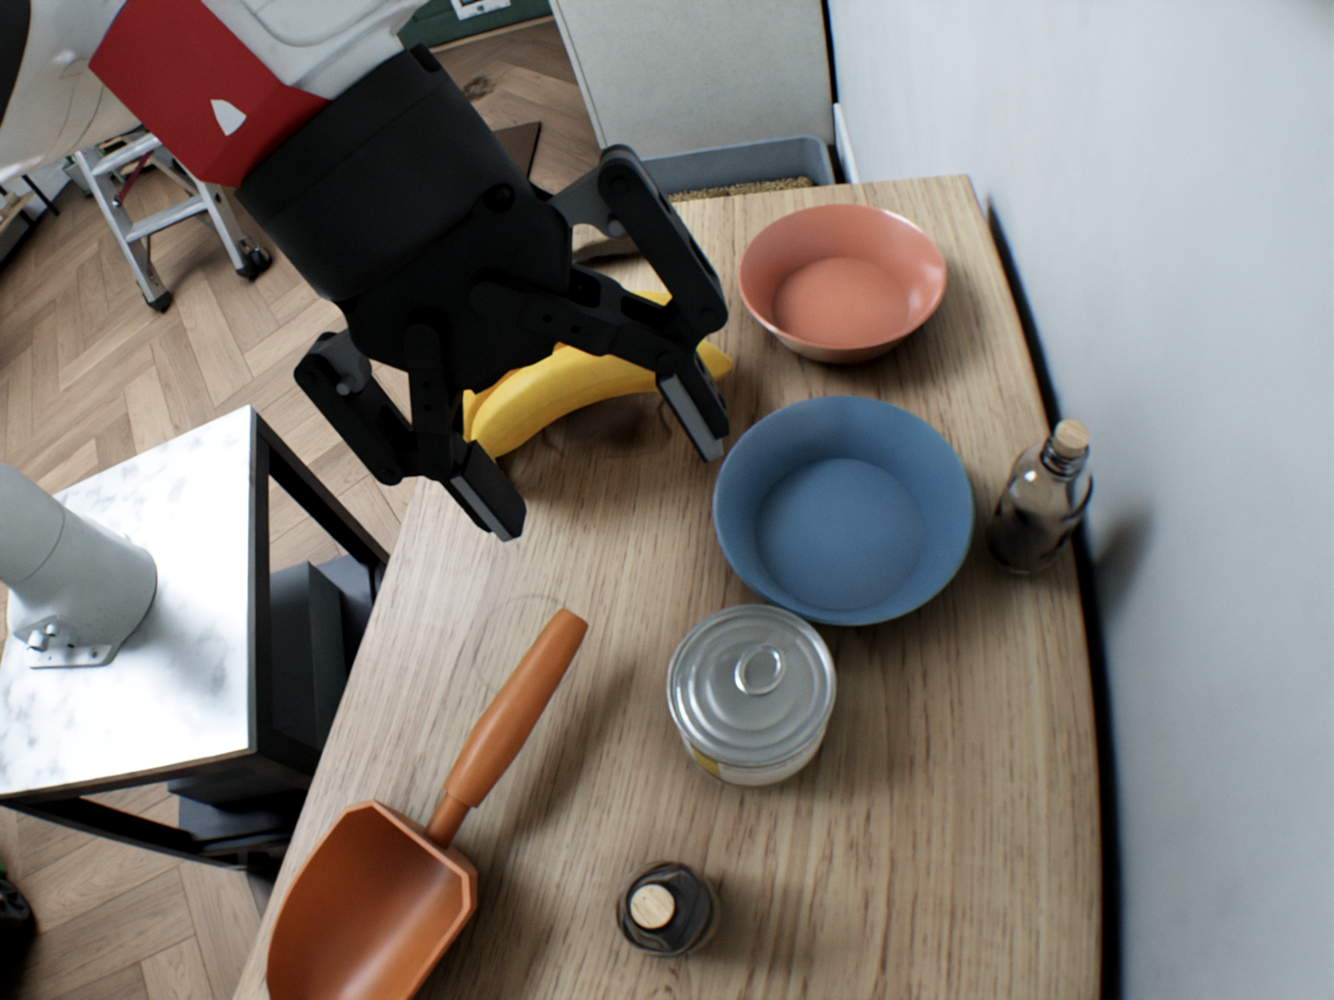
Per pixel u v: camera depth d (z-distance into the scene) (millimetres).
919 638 295
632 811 316
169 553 838
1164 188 196
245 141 183
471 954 303
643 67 1568
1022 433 321
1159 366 214
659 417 453
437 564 466
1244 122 140
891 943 222
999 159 406
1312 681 113
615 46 1550
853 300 424
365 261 196
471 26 2829
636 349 211
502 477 281
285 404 1879
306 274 215
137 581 795
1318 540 117
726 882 274
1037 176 338
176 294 2583
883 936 225
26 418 2568
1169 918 156
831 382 405
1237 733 143
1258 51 126
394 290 228
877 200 468
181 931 1089
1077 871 197
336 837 334
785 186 1479
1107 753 235
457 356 234
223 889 1113
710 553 381
